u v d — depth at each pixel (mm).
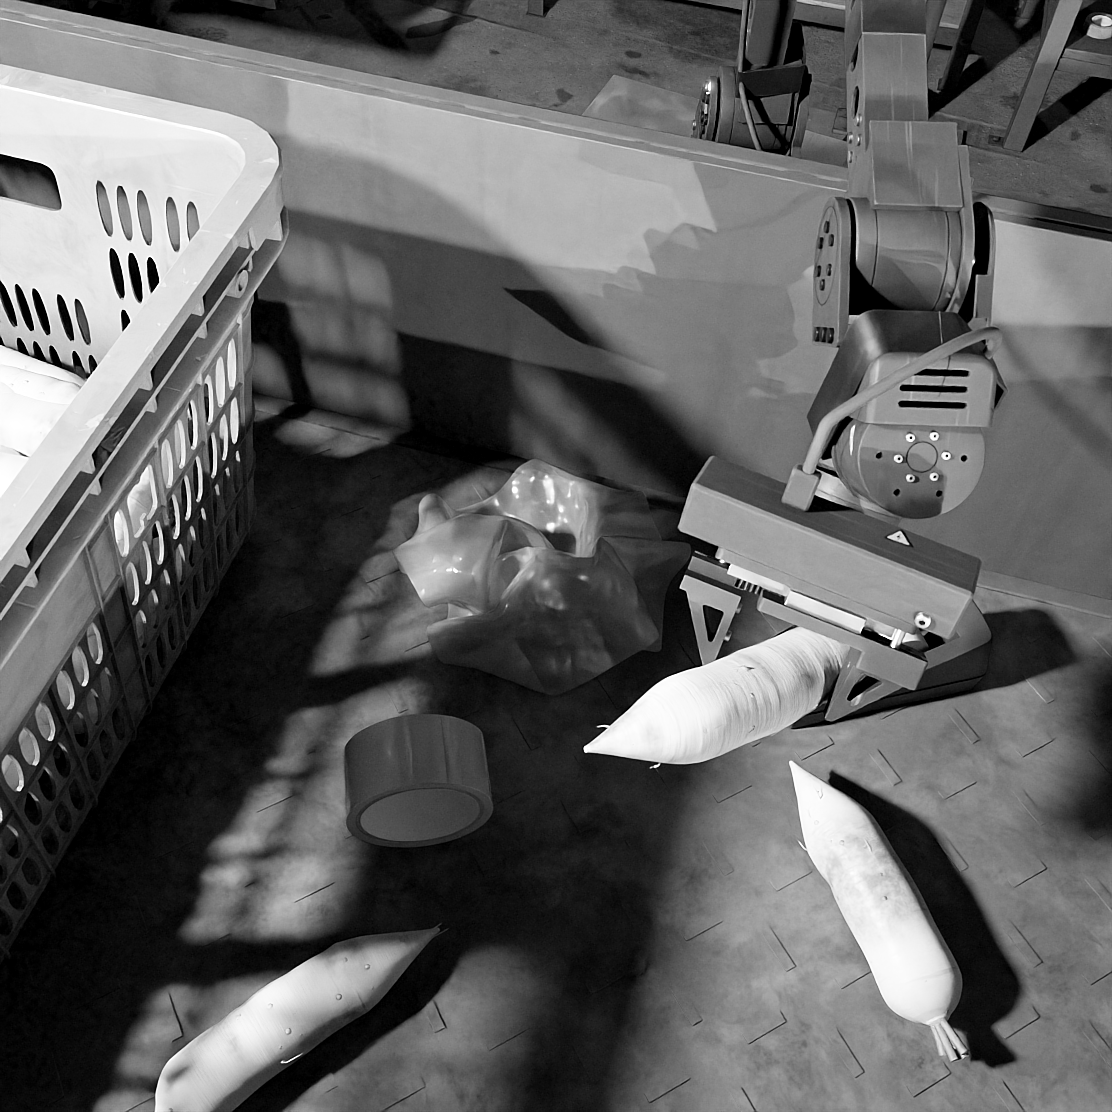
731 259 794
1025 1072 738
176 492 767
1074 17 2235
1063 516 887
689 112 1312
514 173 791
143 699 831
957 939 785
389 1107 716
